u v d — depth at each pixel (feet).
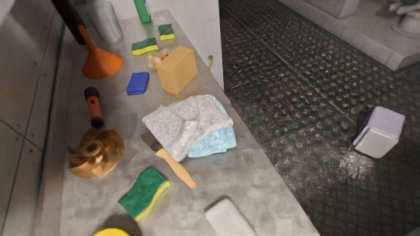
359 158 4.994
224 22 9.869
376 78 6.680
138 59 2.974
